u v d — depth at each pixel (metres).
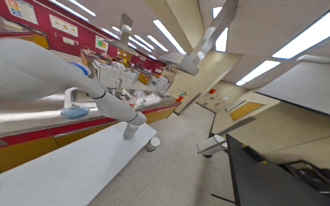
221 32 0.996
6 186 0.255
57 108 0.523
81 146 0.422
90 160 0.386
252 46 1.262
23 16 3.281
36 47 0.099
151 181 0.900
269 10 0.750
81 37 4.591
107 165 0.393
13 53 0.085
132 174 0.893
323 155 1.120
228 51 1.657
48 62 0.102
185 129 2.144
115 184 0.778
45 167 0.317
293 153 1.281
